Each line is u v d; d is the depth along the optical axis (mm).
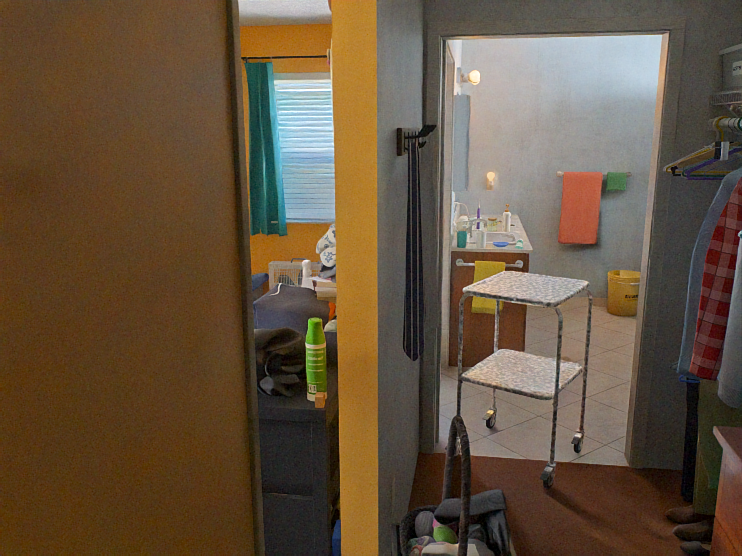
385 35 1805
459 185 4617
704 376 2114
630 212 5997
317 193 5758
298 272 5921
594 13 2855
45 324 477
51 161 478
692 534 2691
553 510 2918
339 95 1700
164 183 651
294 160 5741
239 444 887
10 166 436
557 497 3020
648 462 3273
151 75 619
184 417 714
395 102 2064
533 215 6137
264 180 5634
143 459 626
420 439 3437
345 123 1714
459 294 4555
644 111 5787
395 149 2100
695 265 2157
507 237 5044
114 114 558
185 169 697
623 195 5973
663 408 3200
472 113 6016
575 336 5337
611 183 5870
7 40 430
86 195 522
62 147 490
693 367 2139
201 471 763
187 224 706
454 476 3206
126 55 574
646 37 5652
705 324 2090
